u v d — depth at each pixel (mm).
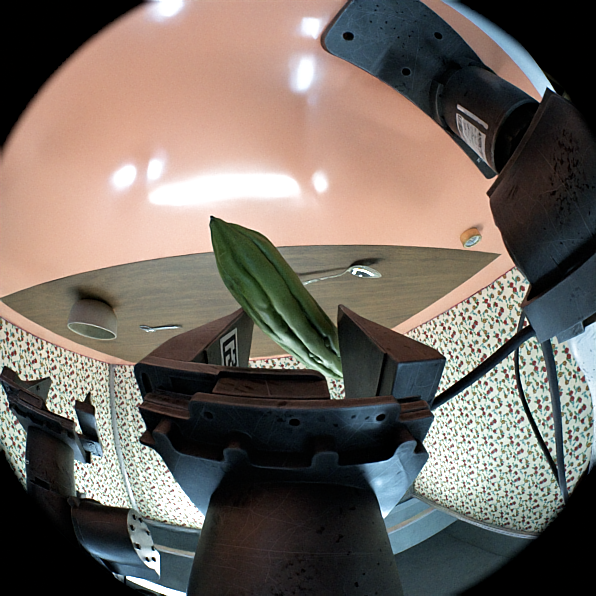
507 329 427
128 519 52
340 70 73
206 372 53
